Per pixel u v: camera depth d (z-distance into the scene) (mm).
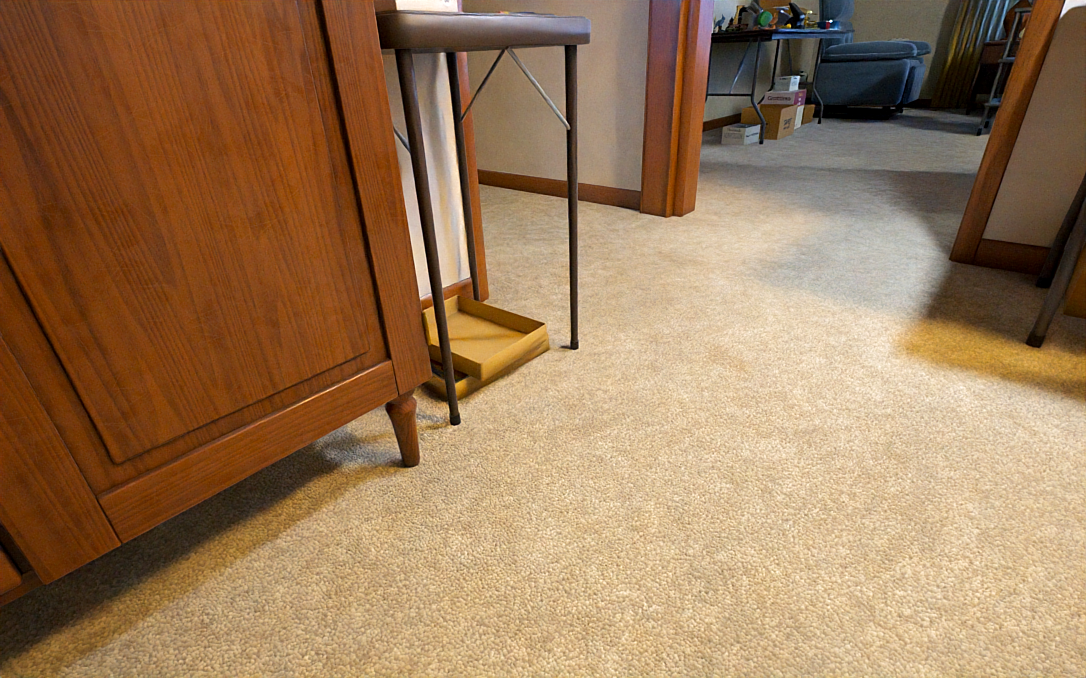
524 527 807
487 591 712
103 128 470
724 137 3968
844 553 739
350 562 760
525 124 2672
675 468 905
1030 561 717
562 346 1302
